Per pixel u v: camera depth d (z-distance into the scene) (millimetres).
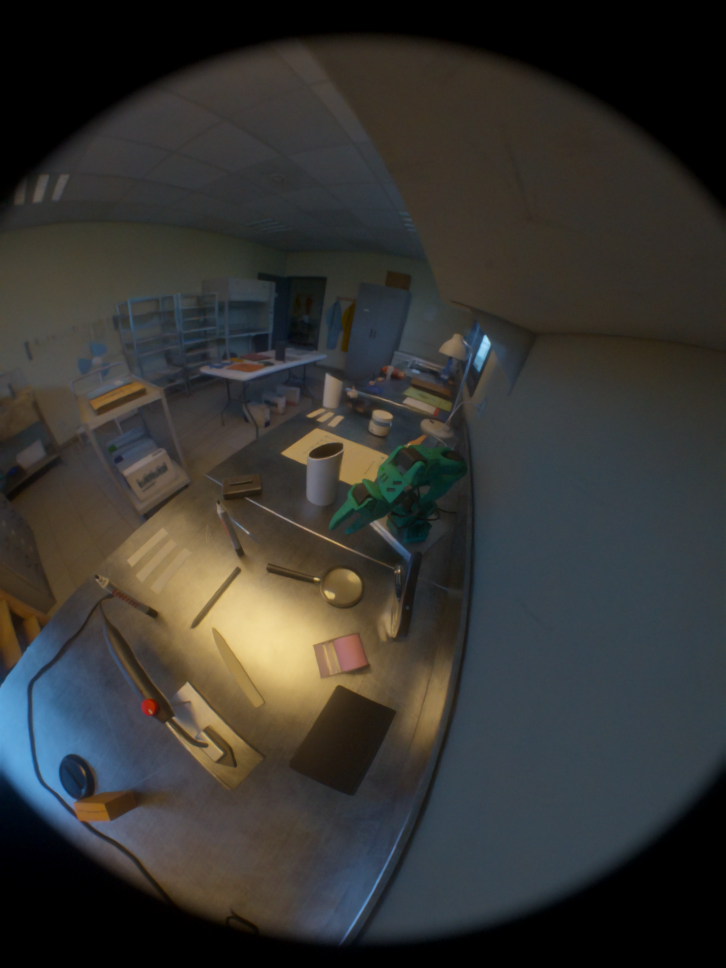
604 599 113
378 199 1152
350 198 1181
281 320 4148
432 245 161
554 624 155
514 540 302
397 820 98
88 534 971
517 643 190
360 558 451
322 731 202
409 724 232
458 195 66
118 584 269
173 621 269
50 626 144
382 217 1521
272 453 651
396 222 1590
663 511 82
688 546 55
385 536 505
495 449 532
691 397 59
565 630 138
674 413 77
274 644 296
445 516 591
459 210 83
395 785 156
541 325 306
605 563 127
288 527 472
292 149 479
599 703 66
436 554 491
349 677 280
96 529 1025
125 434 1256
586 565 149
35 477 1017
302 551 436
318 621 341
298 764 160
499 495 420
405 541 479
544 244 79
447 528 540
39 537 734
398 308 3136
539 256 98
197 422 2274
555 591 176
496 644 224
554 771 54
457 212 86
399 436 883
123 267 1092
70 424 1422
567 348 265
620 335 134
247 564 387
